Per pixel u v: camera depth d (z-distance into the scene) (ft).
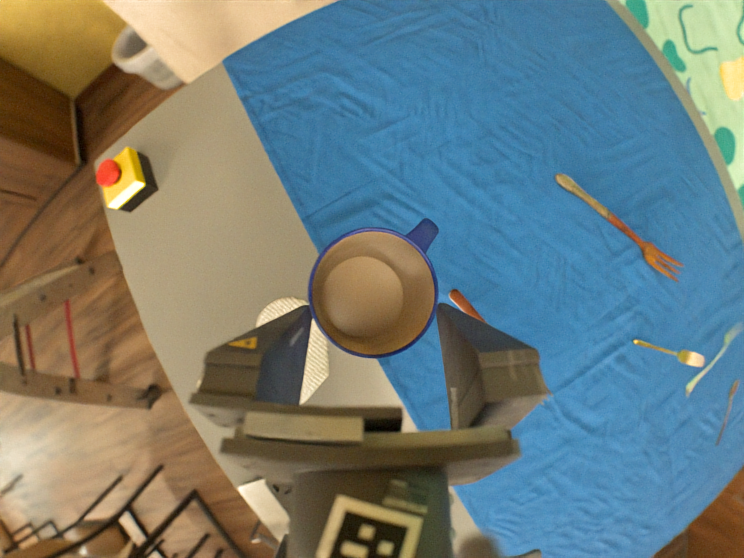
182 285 1.347
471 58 1.304
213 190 1.349
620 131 1.259
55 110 3.356
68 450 4.038
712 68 0.964
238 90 1.355
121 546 2.400
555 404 1.251
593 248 1.258
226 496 3.858
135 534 3.935
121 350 3.987
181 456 3.904
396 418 0.320
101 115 4.125
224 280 1.336
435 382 1.281
